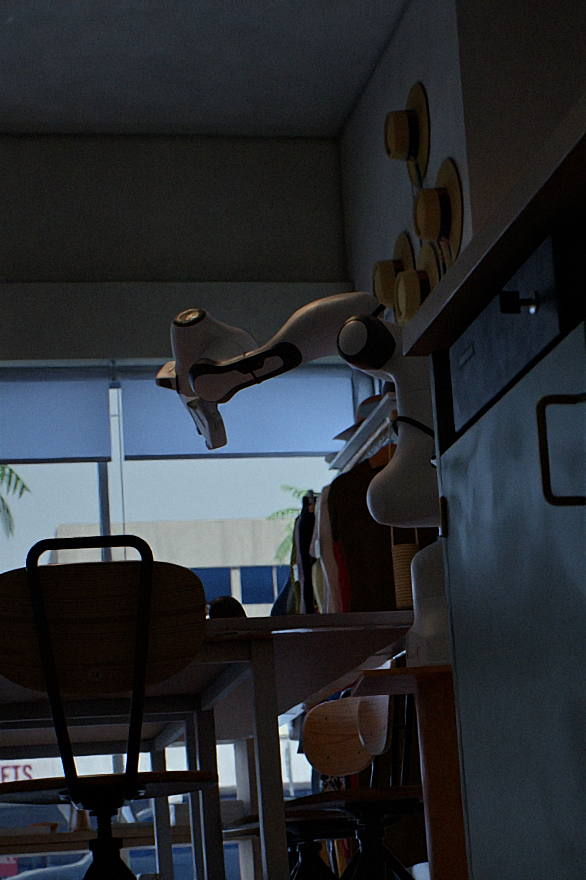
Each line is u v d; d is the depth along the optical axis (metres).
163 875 5.717
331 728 5.540
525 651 2.054
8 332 8.123
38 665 3.184
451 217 6.923
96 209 8.445
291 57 7.902
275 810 3.739
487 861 2.236
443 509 2.346
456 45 6.837
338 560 6.647
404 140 7.313
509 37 6.877
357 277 8.553
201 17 7.434
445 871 3.456
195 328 3.841
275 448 8.482
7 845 7.471
